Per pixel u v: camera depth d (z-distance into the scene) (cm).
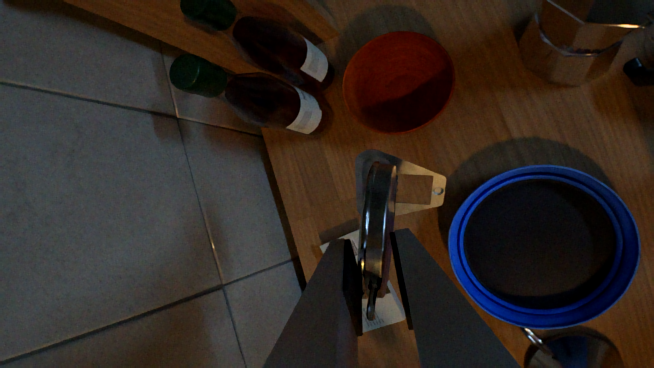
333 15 48.1
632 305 35.8
